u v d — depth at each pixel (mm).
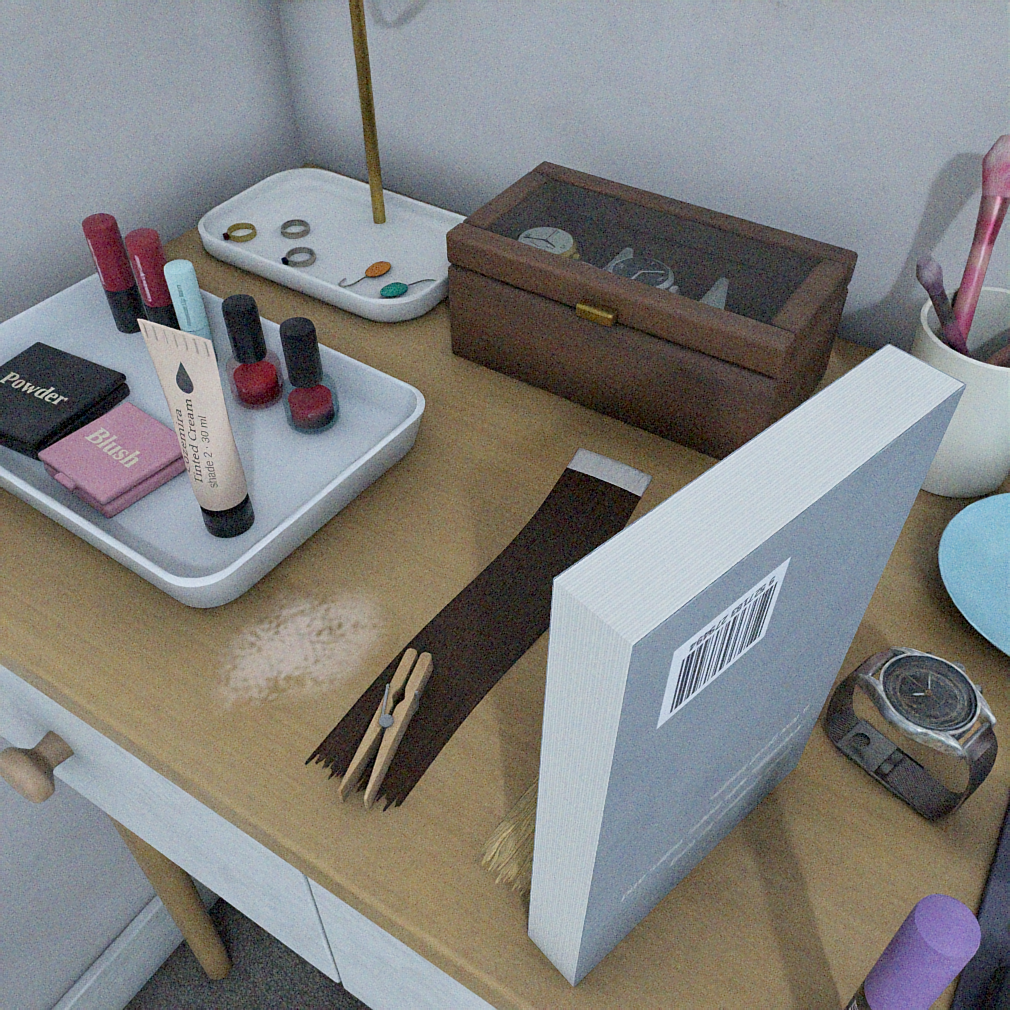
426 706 420
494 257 532
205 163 709
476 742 409
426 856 374
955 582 454
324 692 426
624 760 235
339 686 428
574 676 224
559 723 243
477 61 644
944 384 258
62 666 436
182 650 442
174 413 442
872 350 603
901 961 249
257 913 510
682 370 508
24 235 611
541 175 588
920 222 549
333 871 370
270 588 468
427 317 627
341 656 440
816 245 531
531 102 640
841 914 359
